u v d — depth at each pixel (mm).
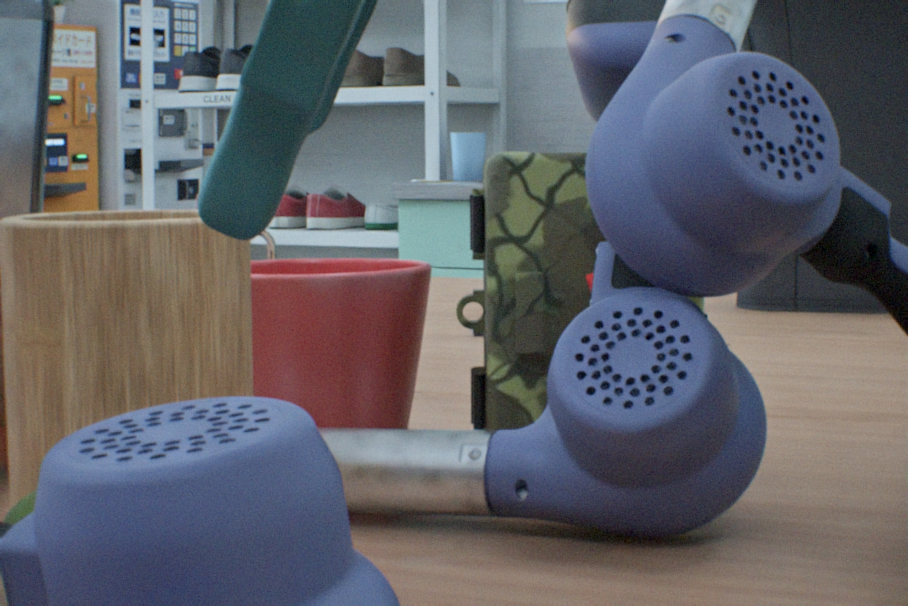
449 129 3639
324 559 350
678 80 592
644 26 699
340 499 360
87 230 527
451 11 3609
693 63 626
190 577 331
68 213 597
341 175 3771
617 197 598
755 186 567
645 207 593
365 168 3742
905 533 632
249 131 356
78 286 530
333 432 662
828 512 672
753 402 625
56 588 346
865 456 789
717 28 639
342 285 721
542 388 727
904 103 1402
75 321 531
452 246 3059
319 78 347
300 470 347
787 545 619
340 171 3771
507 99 3570
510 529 652
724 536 635
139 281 531
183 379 541
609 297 619
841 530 640
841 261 616
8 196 1008
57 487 342
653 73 620
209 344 547
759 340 1248
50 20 1014
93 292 529
